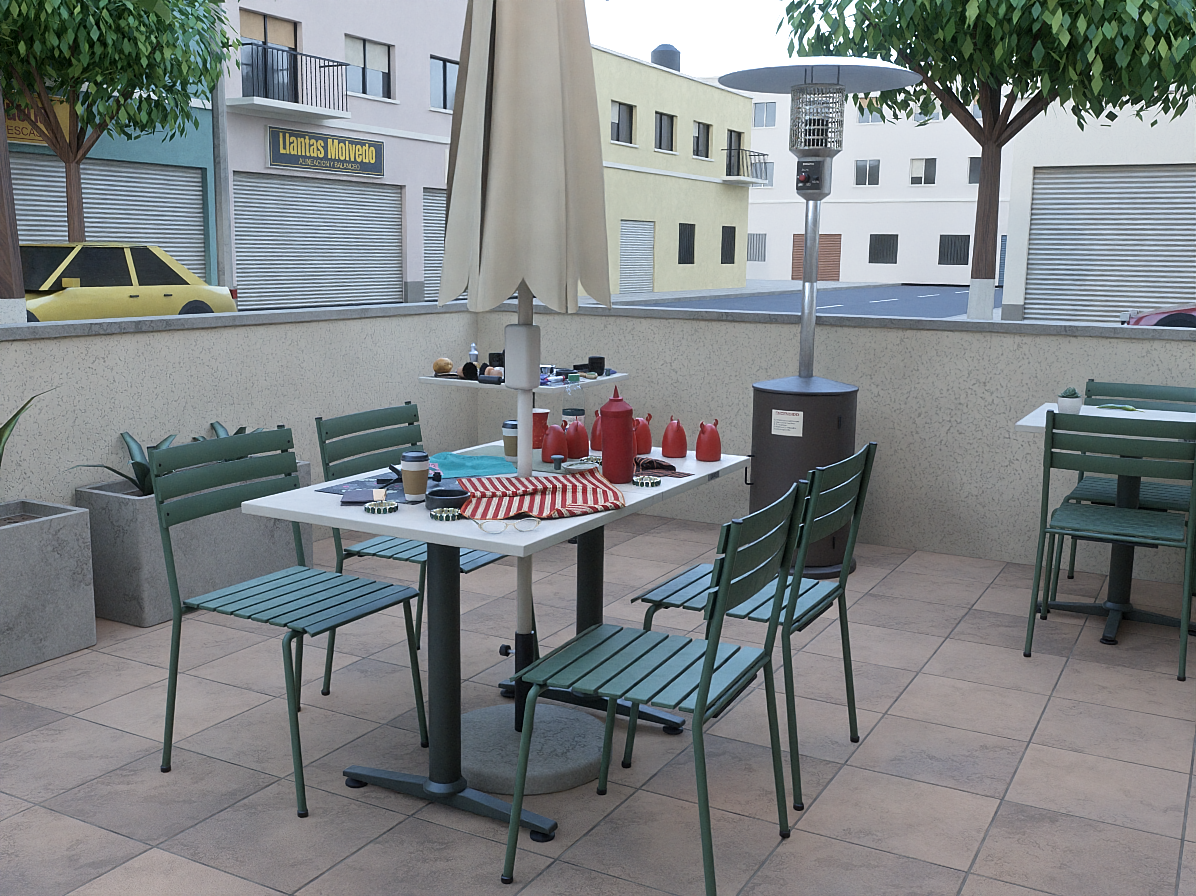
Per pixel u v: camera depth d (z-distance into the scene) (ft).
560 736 10.106
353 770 9.629
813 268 15.911
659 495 9.292
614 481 9.597
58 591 12.439
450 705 9.005
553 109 8.878
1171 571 15.971
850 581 15.863
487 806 8.972
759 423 16.075
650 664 8.293
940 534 17.407
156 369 14.761
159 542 13.558
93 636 12.879
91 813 9.109
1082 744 10.656
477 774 9.548
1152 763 10.276
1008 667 12.627
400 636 13.361
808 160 15.578
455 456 10.260
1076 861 8.591
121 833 8.809
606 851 8.640
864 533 17.962
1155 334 15.616
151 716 10.998
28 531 12.062
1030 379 16.497
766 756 10.310
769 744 10.562
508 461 10.457
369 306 18.600
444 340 20.010
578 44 9.201
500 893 8.057
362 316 18.026
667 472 10.050
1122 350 15.880
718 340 18.668
